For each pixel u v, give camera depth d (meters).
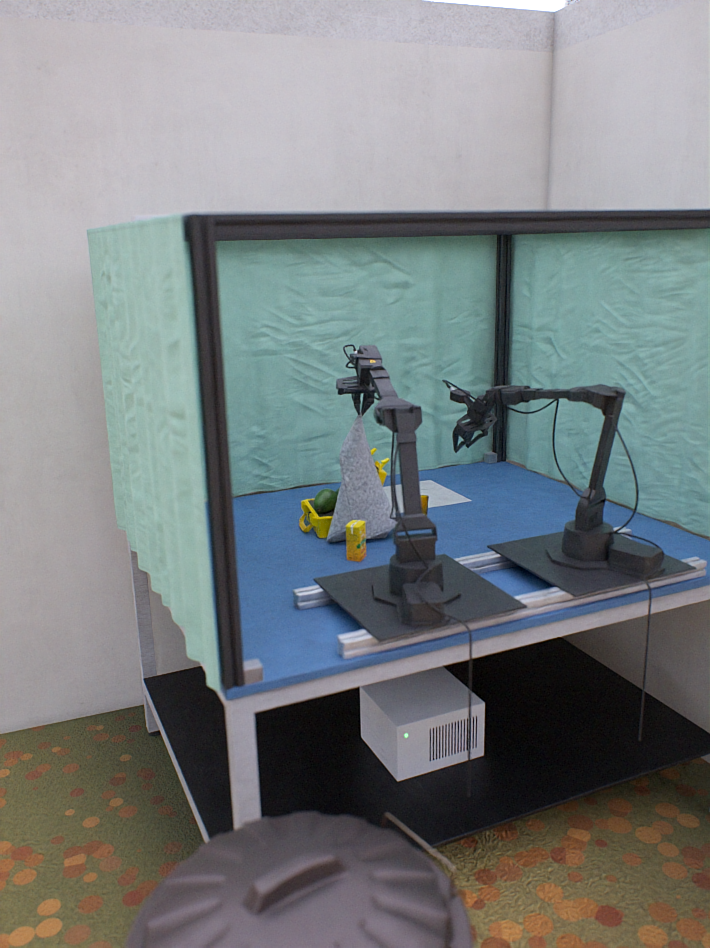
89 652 3.092
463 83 3.079
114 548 3.031
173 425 1.686
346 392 2.332
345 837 1.399
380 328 3.077
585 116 3.044
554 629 2.023
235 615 1.655
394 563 1.983
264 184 2.910
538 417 3.161
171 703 2.771
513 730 2.574
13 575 2.925
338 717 2.667
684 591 2.177
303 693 1.774
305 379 3.008
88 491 2.948
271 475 3.032
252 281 2.843
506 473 3.201
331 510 2.576
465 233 3.059
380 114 2.996
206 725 2.639
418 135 3.066
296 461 3.073
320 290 2.945
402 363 3.137
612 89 2.893
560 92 3.163
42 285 2.733
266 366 2.929
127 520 2.545
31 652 3.014
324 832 1.414
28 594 2.959
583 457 2.938
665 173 2.707
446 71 3.045
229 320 2.835
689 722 2.595
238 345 2.874
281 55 2.827
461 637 1.900
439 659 1.901
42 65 2.582
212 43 2.740
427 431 3.245
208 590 1.634
